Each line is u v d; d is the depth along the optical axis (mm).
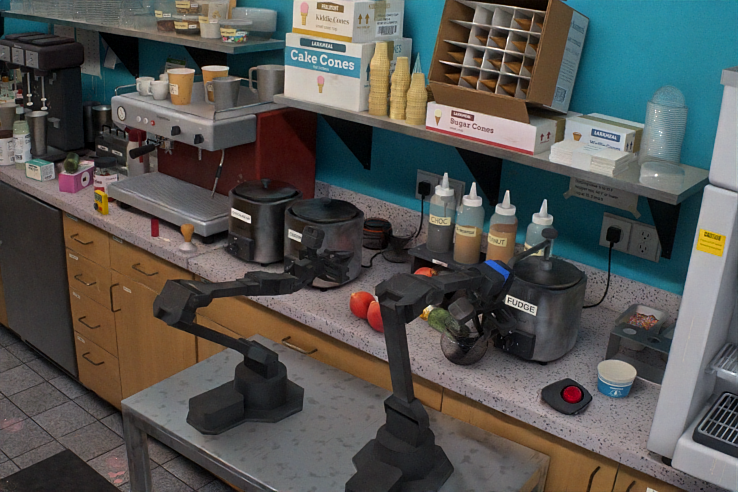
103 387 3121
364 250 2612
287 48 2486
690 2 1947
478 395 1881
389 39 2438
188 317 1663
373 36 2385
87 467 2883
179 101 2613
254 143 2601
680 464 1528
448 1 2107
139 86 2717
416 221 2680
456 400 1960
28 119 3227
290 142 2706
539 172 2368
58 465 2873
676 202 1815
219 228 2567
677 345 1506
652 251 2187
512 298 1959
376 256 2572
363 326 2128
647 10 2027
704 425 1556
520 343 1964
